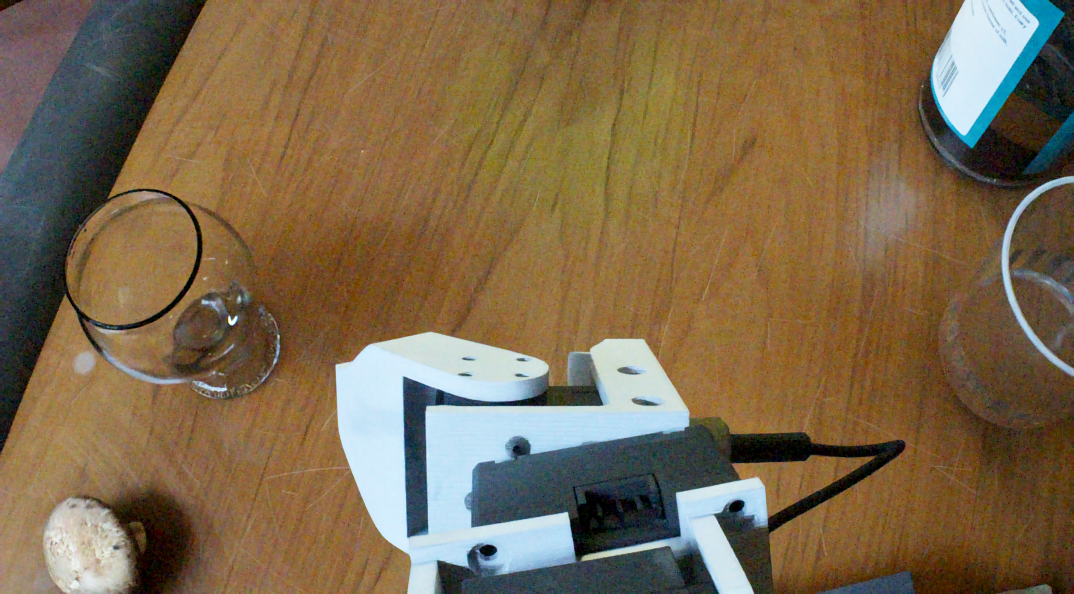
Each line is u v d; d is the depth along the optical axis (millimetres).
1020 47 318
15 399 383
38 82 755
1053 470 356
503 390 140
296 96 435
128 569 330
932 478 358
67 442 378
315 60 443
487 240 404
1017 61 324
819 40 435
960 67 359
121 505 367
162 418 381
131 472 372
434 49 441
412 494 159
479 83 433
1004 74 335
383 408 158
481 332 389
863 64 430
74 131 412
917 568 346
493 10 448
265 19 454
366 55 442
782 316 386
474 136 423
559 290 394
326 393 382
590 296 393
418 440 159
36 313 392
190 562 358
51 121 413
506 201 410
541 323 389
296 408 380
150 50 436
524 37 442
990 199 402
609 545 113
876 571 346
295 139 427
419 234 406
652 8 445
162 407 382
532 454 133
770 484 361
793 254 396
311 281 400
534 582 99
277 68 442
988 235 395
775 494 359
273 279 402
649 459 125
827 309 386
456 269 400
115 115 423
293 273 402
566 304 392
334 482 368
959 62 359
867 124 418
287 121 431
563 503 116
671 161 414
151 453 375
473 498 123
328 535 361
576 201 409
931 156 410
